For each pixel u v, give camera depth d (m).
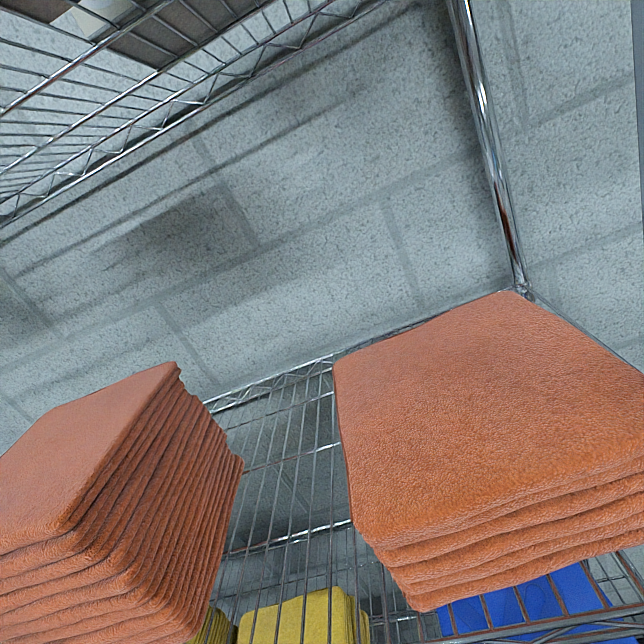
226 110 0.474
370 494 0.224
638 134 0.475
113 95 0.469
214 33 0.345
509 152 0.488
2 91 0.470
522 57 0.440
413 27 0.429
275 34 0.416
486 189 0.511
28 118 0.484
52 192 0.528
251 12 0.327
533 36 0.430
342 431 0.287
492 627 0.229
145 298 0.604
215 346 0.644
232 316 0.615
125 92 0.359
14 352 0.661
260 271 0.576
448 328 0.341
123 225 0.547
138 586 0.270
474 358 0.290
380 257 0.561
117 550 0.261
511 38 0.431
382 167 0.501
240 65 0.450
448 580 0.235
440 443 0.236
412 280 0.577
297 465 0.427
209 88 0.463
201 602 0.317
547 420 0.215
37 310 0.619
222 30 0.334
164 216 0.540
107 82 0.462
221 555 0.360
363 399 0.309
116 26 0.253
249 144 0.492
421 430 0.251
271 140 0.489
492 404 0.244
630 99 0.457
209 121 0.480
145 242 0.559
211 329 0.628
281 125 0.480
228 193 0.522
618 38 0.429
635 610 0.208
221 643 0.620
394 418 0.272
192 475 0.360
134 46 0.296
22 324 0.633
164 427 0.357
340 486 0.809
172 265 0.575
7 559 0.249
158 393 0.360
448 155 0.492
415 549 0.224
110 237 0.557
